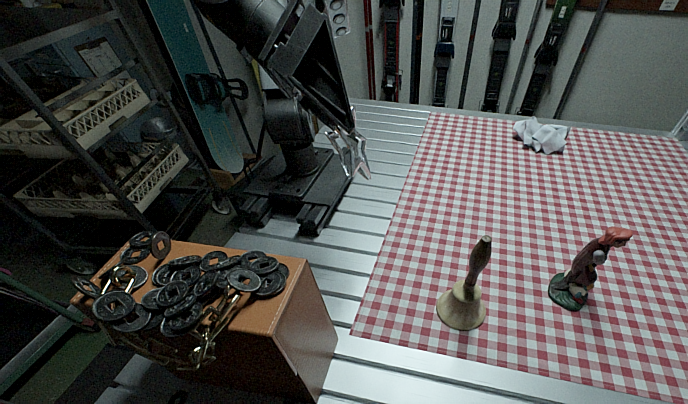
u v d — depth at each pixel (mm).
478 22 1426
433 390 396
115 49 1835
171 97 1678
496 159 752
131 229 1521
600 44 1396
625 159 760
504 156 762
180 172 1480
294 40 272
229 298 245
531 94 1481
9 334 1212
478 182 690
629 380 406
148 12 1421
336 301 481
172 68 1582
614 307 480
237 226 1841
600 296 493
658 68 1420
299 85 285
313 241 565
